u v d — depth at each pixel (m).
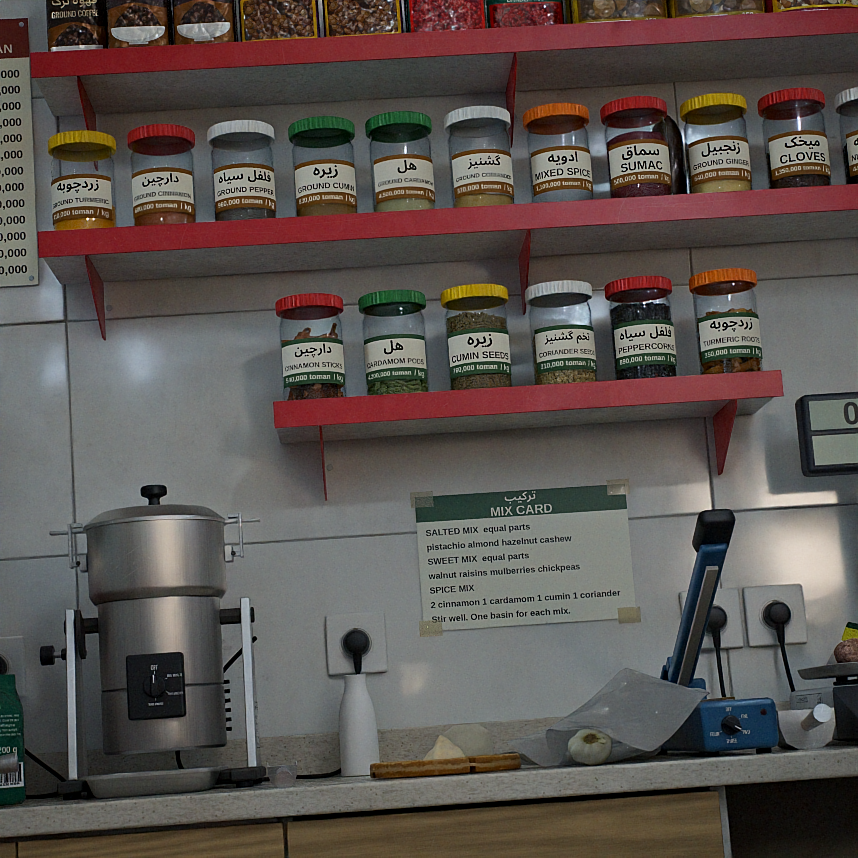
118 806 2.085
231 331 2.765
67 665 2.438
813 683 2.711
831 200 2.626
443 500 2.733
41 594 2.696
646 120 2.737
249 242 2.589
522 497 2.737
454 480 2.742
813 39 2.704
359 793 2.096
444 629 2.703
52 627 2.689
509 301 2.787
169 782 2.239
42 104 2.810
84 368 2.749
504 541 2.726
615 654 2.709
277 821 2.127
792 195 2.625
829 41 2.717
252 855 2.102
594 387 2.573
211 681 2.429
